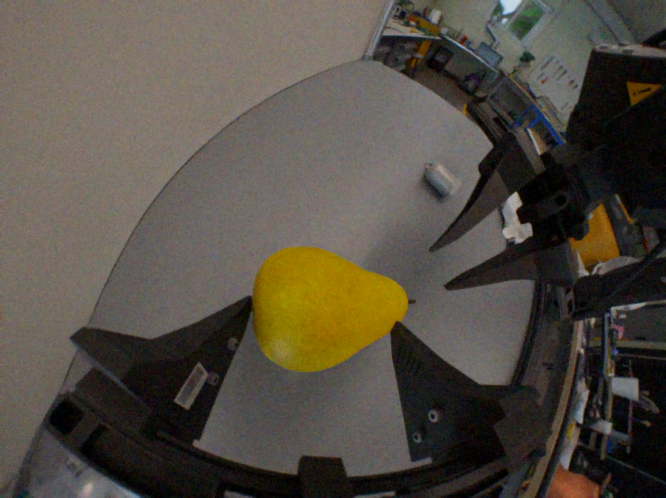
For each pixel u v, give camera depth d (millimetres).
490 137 93
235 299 179
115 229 124
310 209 226
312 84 307
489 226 296
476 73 2007
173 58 80
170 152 165
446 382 54
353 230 230
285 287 72
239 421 131
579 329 337
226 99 194
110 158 83
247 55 157
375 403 174
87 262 89
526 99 1608
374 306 90
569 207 59
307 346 68
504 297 261
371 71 381
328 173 246
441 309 227
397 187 265
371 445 150
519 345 243
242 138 236
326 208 231
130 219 146
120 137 84
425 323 216
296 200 226
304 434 144
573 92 1061
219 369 61
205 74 131
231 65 152
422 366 69
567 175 53
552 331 1215
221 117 213
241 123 243
